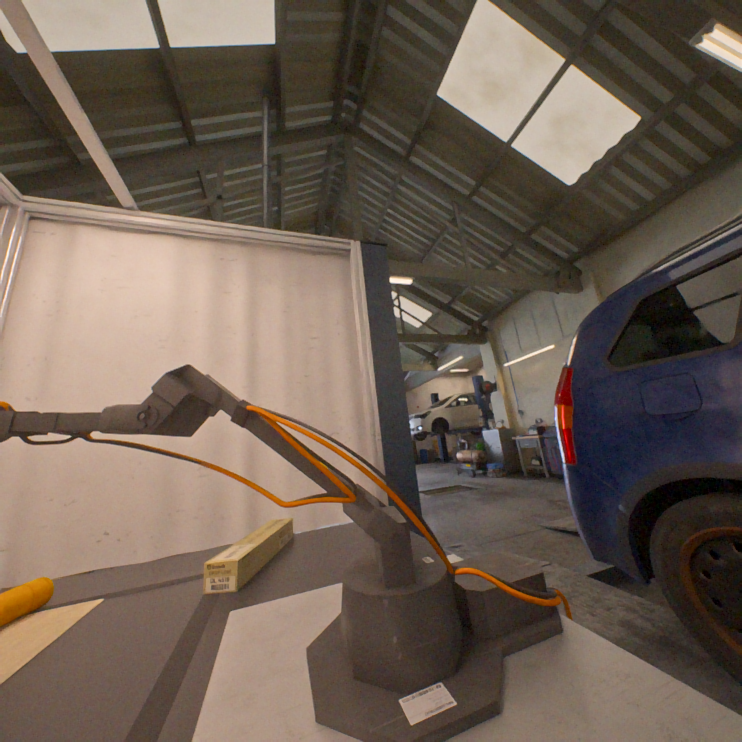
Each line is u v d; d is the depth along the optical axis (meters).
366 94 4.516
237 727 0.246
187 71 3.301
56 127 2.965
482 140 4.490
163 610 0.480
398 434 1.575
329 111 4.695
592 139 4.012
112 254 0.929
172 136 3.750
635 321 1.573
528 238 5.326
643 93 3.480
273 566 0.620
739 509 0.833
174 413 0.326
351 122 4.990
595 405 1.224
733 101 3.271
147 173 3.559
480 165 4.801
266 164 3.523
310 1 3.378
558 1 3.133
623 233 4.838
